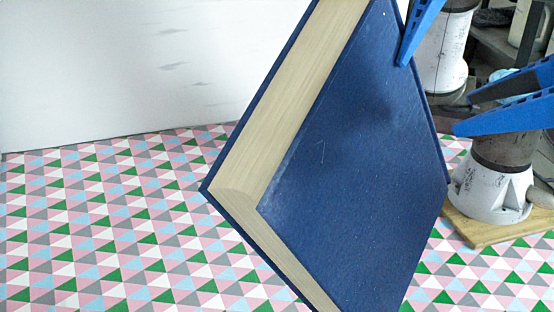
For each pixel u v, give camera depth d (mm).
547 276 832
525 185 892
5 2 884
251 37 1057
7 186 936
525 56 2424
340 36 338
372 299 427
